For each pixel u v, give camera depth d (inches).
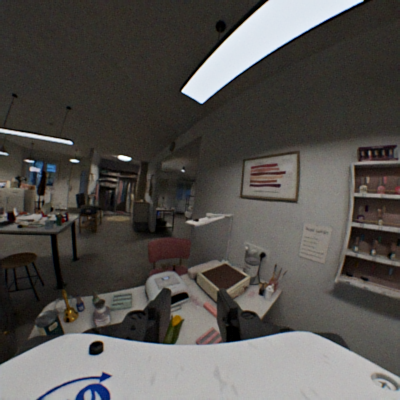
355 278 14.18
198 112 58.31
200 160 60.48
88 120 60.89
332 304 16.25
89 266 53.08
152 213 131.06
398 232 9.76
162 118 64.91
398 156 11.11
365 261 13.75
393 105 10.63
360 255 13.46
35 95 30.16
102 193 181.53
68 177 143.91
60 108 44.10
